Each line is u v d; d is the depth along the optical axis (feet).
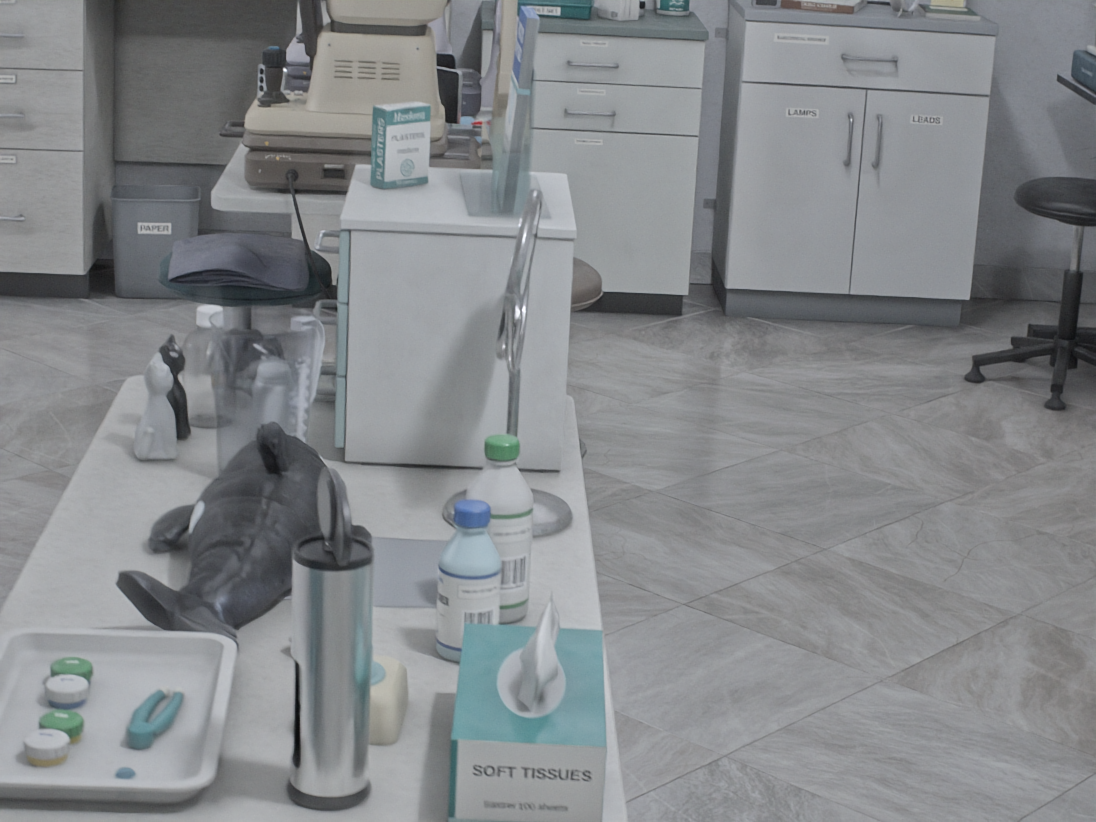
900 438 17.202
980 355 18.848
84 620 6.524
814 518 15.315
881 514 15.468
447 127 13.113
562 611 6.803
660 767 11.488
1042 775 11.604
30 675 6.097
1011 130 21.366
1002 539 15.105
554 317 7.885
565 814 5.428
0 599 13.136
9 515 14.511
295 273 13.875
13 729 5.765
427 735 5.915
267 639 6.471
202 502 6.935
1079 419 17.964
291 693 6.121
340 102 12.429
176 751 5.705
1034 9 21.026
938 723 12.178
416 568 7.074
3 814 5.341
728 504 15.501
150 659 6.239
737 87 19.982
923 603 13.893
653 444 16.718
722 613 13.567
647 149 19.808
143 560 7.014
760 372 18.776
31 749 5.554
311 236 19.594
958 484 16.195
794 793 11.278
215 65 20.787
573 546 7.349
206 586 6.439
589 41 19.509
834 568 14.407
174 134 20.965
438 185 8.380
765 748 11.771
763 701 12.350
